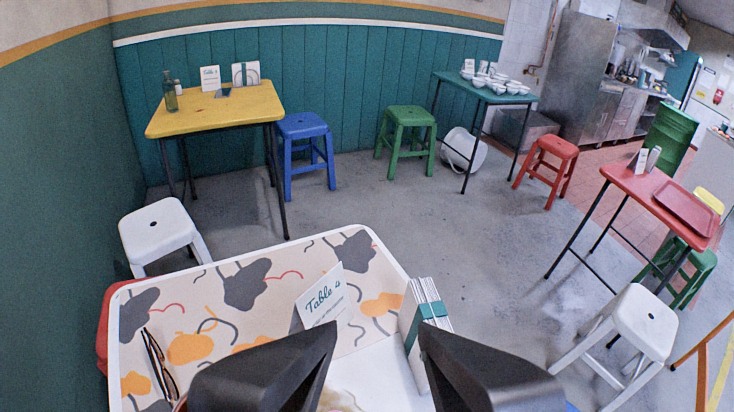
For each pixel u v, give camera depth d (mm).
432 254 1700
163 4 1334
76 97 899
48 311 558
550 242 1864
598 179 2703
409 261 1643
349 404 412
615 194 2505
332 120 2302
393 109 2163
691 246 822
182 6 1396
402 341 509
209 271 578
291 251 651
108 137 1257
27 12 493
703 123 4447
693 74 4023
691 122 2393
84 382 614
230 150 2067
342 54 2026
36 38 568
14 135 503
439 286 1522
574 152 1991
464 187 2174
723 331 1223
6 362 338
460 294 1490
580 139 2881
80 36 888
